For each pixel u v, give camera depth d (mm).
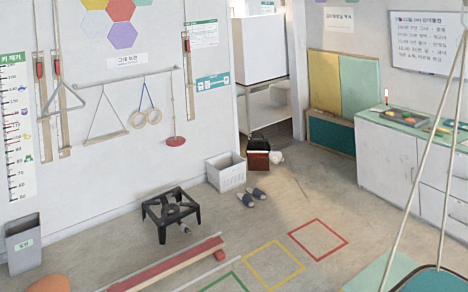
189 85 3413
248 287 2266
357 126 3191
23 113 2703
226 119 3720
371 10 3540
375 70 3511
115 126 3086
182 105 3441
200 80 3547
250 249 2593
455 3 2856
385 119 3053
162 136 3325
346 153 3823
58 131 2822
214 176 3396
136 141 3188
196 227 2873
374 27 3525
